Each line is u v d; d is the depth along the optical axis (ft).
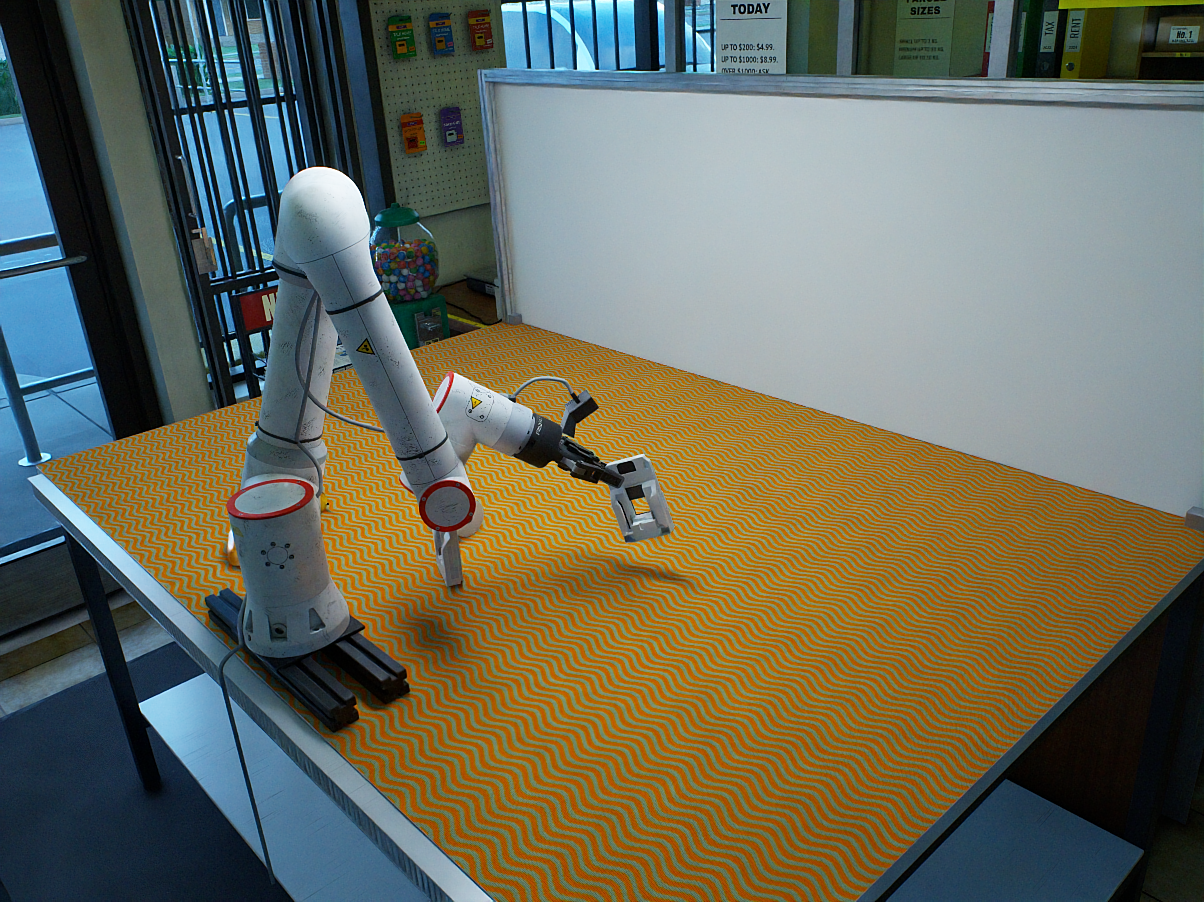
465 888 3.607
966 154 5.883
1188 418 5.443
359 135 10.836
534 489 6.422
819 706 4.367
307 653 4.689
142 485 6.828
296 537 4.530
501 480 6.568
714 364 7.931
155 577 5.704
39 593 10.672
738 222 7.298
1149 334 5.452
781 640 4.814
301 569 4.592
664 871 3.610
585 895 3.535
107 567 6.090
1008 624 4.824
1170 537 5.449
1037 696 4.344
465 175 12.042
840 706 4.359
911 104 6.036
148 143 9.651
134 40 9.057
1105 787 6.993
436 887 3.654
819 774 3.999
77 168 9.768
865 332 6.792
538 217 8.960
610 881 3.584
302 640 4.658
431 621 5.137
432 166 11.706
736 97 6.961
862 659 4.646
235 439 7.459
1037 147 5.574
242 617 4.811
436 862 3.722
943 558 5.391
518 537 5.871
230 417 7.866
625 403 7.645
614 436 7.099
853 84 6.190
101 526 6.315
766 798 3.899
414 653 4.895
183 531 6.188
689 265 7.791
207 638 5.137
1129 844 6.344
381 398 4.442
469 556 5.706
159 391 10.605
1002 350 6.106
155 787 8.397
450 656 4.855
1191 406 5.412
